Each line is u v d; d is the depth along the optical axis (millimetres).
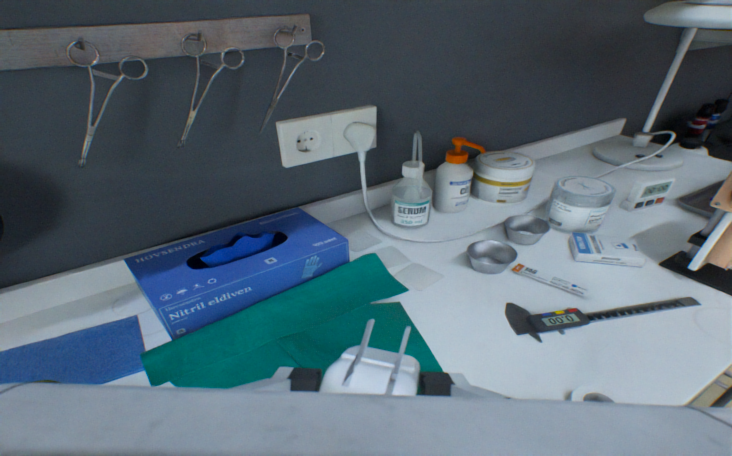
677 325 515
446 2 623
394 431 91
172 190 564
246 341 494
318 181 686
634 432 95
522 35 742
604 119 1053
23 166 459
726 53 1199
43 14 400
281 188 656
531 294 566
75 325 522
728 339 496
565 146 996
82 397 104
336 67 589
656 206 772
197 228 617
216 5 469
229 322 513
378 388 134
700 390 438
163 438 85
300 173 659
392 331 505
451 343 493
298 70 562
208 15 471
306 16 514
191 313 493
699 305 545
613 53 916
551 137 963
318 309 539
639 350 482
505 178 738
